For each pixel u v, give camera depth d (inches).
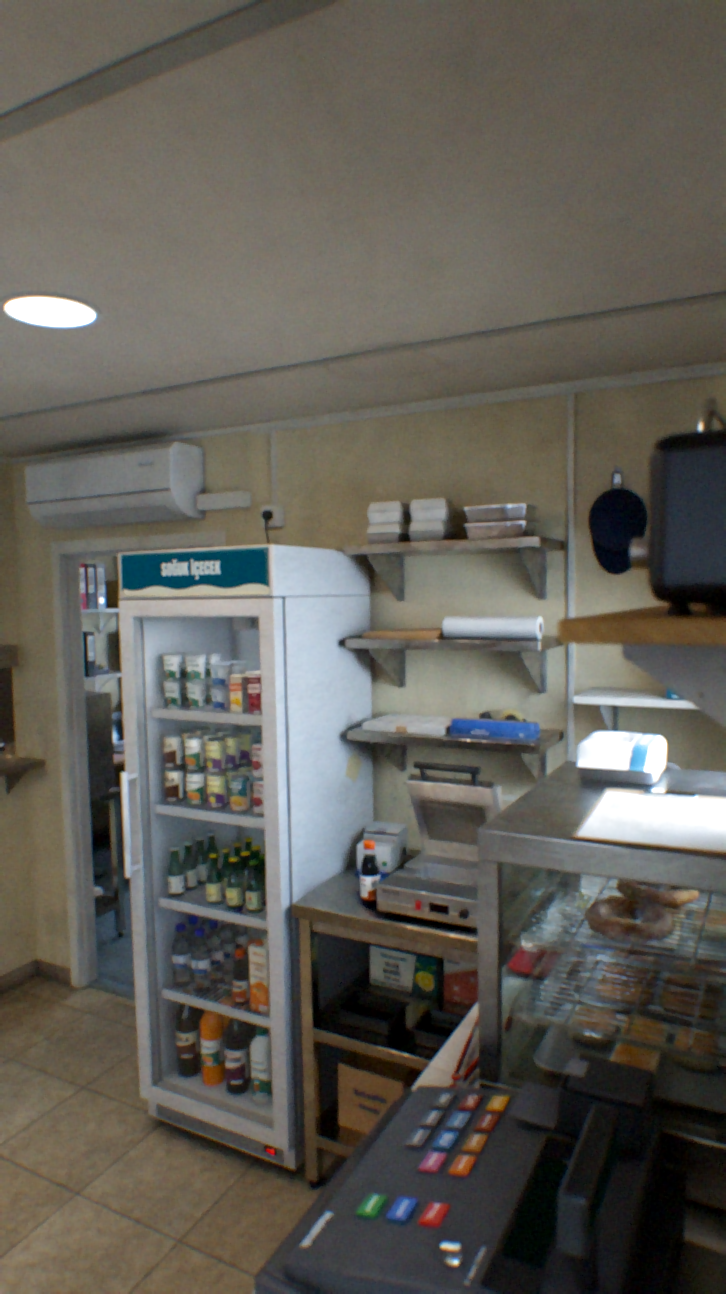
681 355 87.33
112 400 102.59
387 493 110.65
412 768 111.85
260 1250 86.33
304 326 76.25
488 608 105.07
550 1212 35.34
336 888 97.76
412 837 112.61
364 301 69.94
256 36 36.05
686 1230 43.00
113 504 124.72
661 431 93.65
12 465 145.06
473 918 84.36
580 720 100.50
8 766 137.67
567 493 99.25
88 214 52.83
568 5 34.33
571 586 99.38
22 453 139.43
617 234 57.20
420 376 94.69
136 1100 113.10
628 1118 39.13
